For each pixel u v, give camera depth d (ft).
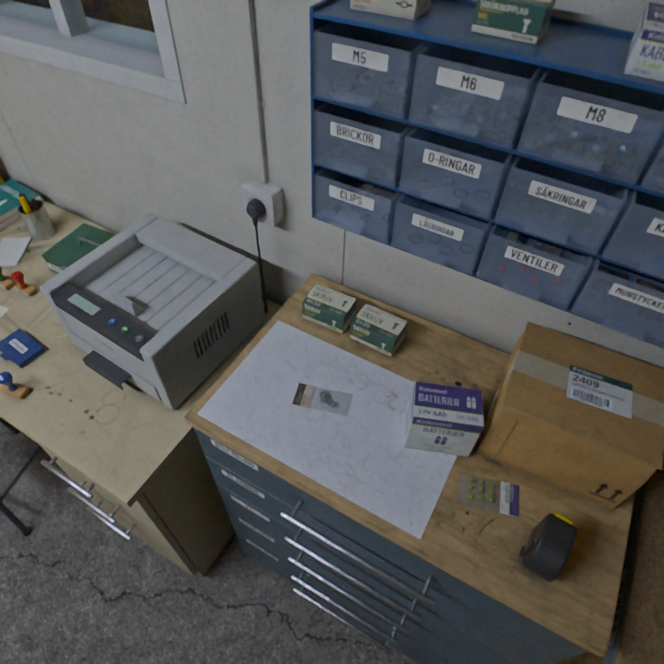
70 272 3.613
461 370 3.246
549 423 2.389
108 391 3.735
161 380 3.319
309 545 3.540
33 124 4.572
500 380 3.149
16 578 5.042
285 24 2.637
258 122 3.140
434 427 2.637
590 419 2.407
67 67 3.760
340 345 3.368
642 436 2.347
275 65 2.840
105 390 3.741
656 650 2.353
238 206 3.853
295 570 4.357
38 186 5.351
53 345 4.022
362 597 3.786
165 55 3.187
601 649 2.192
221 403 3.035
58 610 4.858
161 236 3.922
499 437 2.650
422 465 2.787
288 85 2.887
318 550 3.507
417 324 3.511
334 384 3.147
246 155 3.442
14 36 3.885
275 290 4.358
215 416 2.973
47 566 5.133
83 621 4.801
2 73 4.278
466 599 2.652
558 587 2.369
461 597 2.670
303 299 3.654
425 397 2.666
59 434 3.482
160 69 3.438
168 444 3.452
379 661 4.640
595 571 2.420
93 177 4.651
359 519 2.598
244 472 3.150
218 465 3.350
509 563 2.443
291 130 3.098
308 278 3.807
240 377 3.169
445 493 2.683
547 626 2.292
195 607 4.918
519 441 2.593
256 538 4.285
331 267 3.774
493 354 3.341
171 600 4.955
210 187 3.872
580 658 3.310
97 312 3.403
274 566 4.721
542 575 2.274
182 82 3.288
